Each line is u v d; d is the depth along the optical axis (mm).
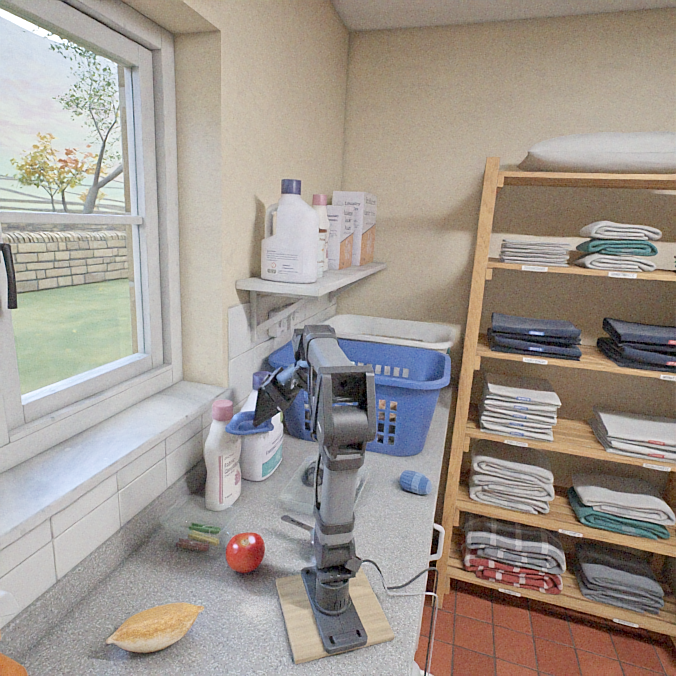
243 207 1279
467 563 1960
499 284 2043
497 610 1959
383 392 1344
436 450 1464
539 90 1840
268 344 1541
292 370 970
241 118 1211
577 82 1796
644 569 1895
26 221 835
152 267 1171
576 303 1965
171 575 900
